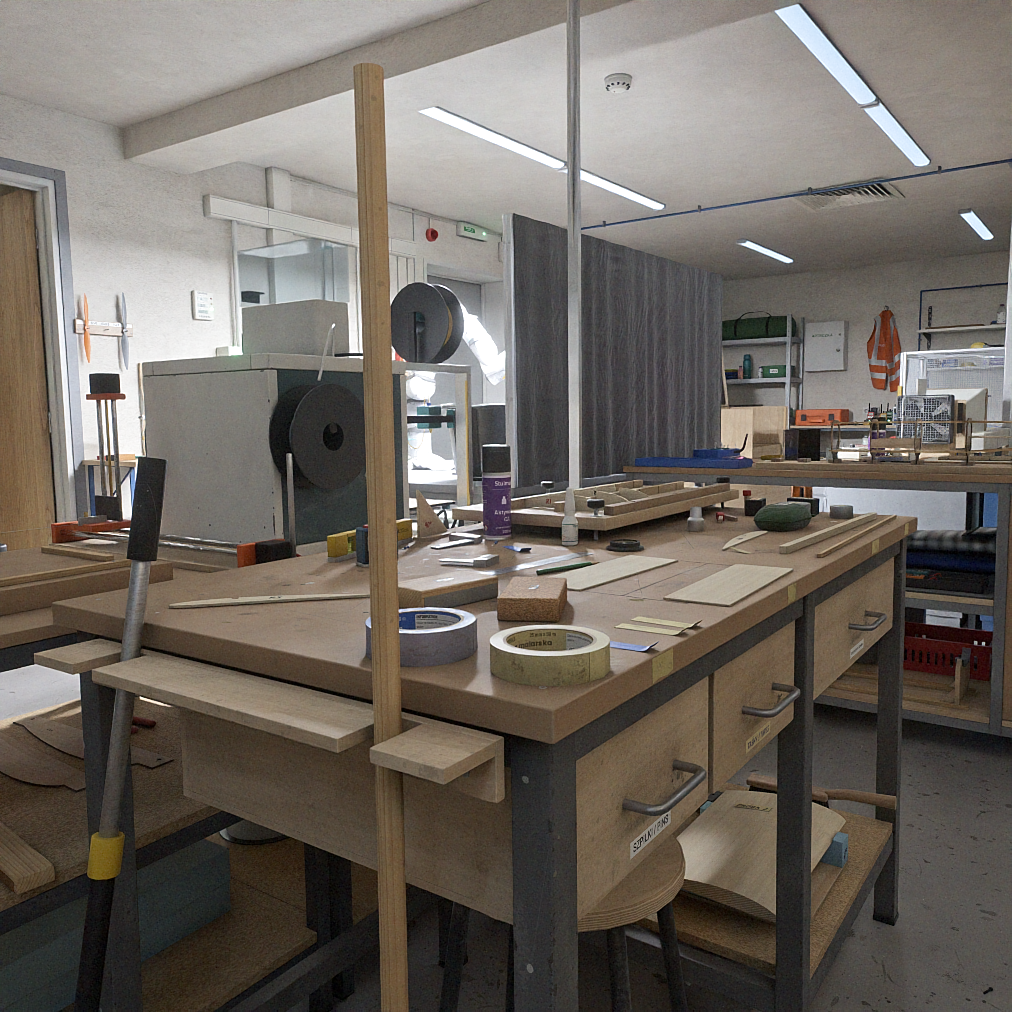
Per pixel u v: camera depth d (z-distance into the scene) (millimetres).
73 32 3040
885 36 3165
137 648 936
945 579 2767
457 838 801
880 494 4333
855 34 3141
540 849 698
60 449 3908
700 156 4590
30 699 3362
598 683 715
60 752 1575
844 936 1499
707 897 1446
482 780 684
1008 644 2572
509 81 3140
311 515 1714
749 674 1082
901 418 4348
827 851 1626
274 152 4414
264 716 737
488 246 6327
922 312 7996
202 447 1746
